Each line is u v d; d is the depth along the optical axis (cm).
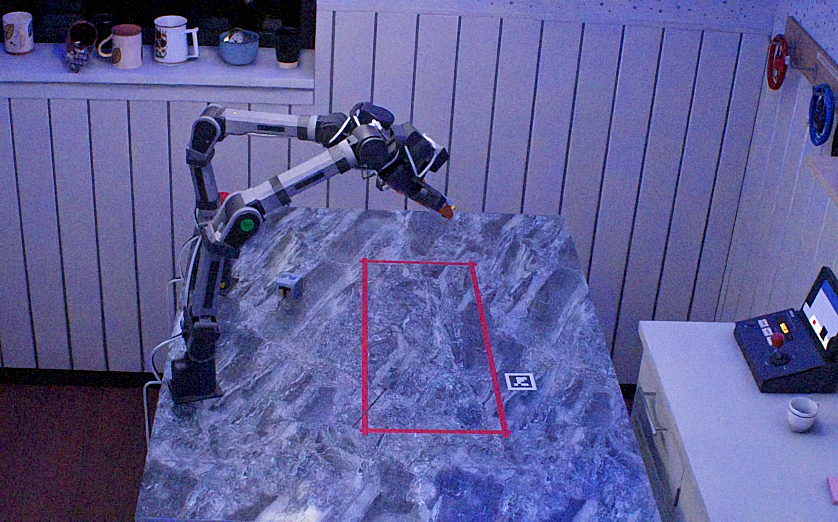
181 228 372.1
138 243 373.9
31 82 345.2
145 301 384.4
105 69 346.4
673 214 378.4
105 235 371.9
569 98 357.1
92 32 345.8
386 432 246.0
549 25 345.5
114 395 396.9
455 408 254.4
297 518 222.4
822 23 311.7
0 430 376.6
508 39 347.1
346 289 292.0
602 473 238.9
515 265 306.8
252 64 355.3
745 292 368.9
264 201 234.6
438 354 271.0
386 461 238.2
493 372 266.3
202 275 239.1
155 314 387.0
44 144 355.7
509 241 317.3
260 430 243.8
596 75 353.8
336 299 287.9
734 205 377.6
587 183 371.4
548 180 370.2
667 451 263.5
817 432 251.5
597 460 242.3
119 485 359.1
